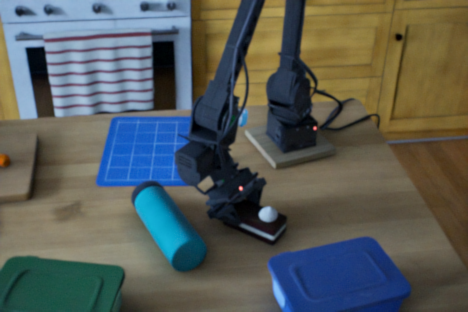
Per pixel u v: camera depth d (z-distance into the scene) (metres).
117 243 1.266
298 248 1.262
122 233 1.291
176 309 1.125
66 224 1.312
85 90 2.685
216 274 1.199
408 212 1.361
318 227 1.316
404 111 3.139
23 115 2.795
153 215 1.240
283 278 1.086
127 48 2.622
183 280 1.184
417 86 3.071
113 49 2.607
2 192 1.361
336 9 2.786
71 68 2.642
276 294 1.090
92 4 2.575
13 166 1.441
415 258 1.243
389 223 1.330
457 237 2.697
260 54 2.861
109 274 1.088
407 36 2.916
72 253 1.240
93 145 1.558
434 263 1.232
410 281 1.191
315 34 2.846
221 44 2.808
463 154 3.225
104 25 2.625
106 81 2.684
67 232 1.291
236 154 1.535
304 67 1.394
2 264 1.212
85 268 1.099
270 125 1.550
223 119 1.185
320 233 1.300
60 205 1.363
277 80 1.428
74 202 1.372
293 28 1.369
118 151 1.534
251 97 2.975
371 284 1.076
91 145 1.558
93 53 2.612
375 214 1.353
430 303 1.146
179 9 2.639
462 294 1.166
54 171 1.466
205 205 1.370
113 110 2.758
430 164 3.146
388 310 1.084
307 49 2.880
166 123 1.644
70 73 2.654
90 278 1.080
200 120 1.215
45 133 1.600
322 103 1.749
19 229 1.296
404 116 3.156
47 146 1.552
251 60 2.871
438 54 2.991
